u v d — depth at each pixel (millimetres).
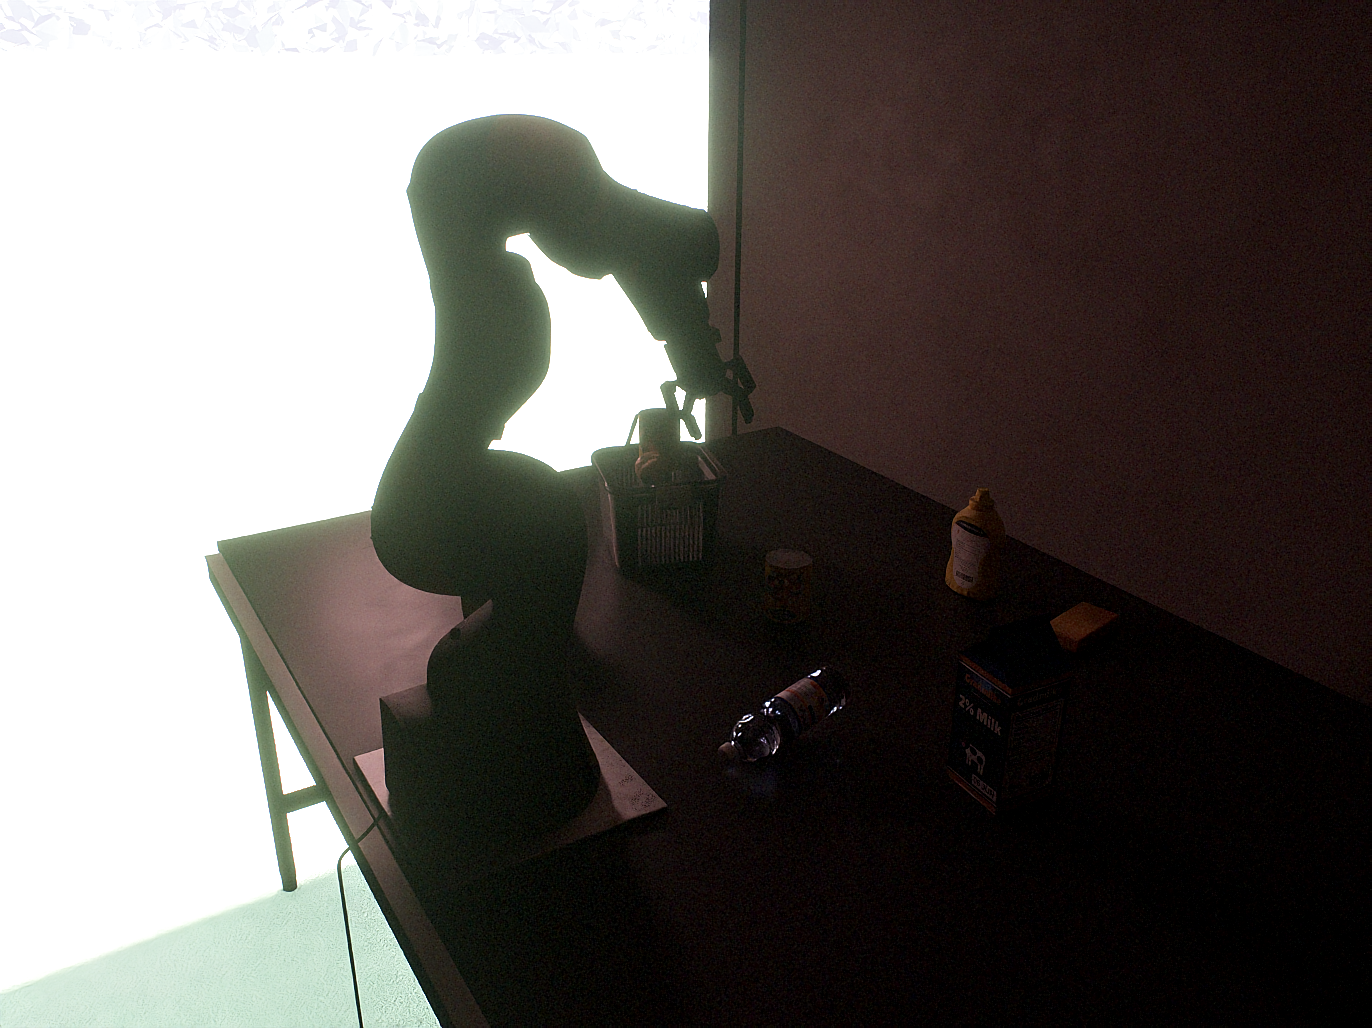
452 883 1307
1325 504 1732
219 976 2264
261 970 2278
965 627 1877
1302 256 1683
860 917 1272
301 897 2466
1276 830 1412
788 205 2671
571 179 1333
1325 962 1216
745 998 1167
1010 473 2258
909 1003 1162
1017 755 1412
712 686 1709
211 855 2589
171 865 2558
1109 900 1298
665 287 1703
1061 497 2161
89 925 2391
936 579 2037
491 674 1330
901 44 2265
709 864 1350
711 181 2897
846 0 2369
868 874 1336
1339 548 1728
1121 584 2085
